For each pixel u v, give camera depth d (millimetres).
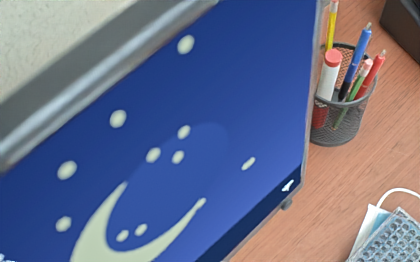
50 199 247
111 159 263
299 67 357
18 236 246
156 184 311
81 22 460
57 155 232
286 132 410
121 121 251
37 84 221
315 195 650
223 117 322
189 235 394
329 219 636
